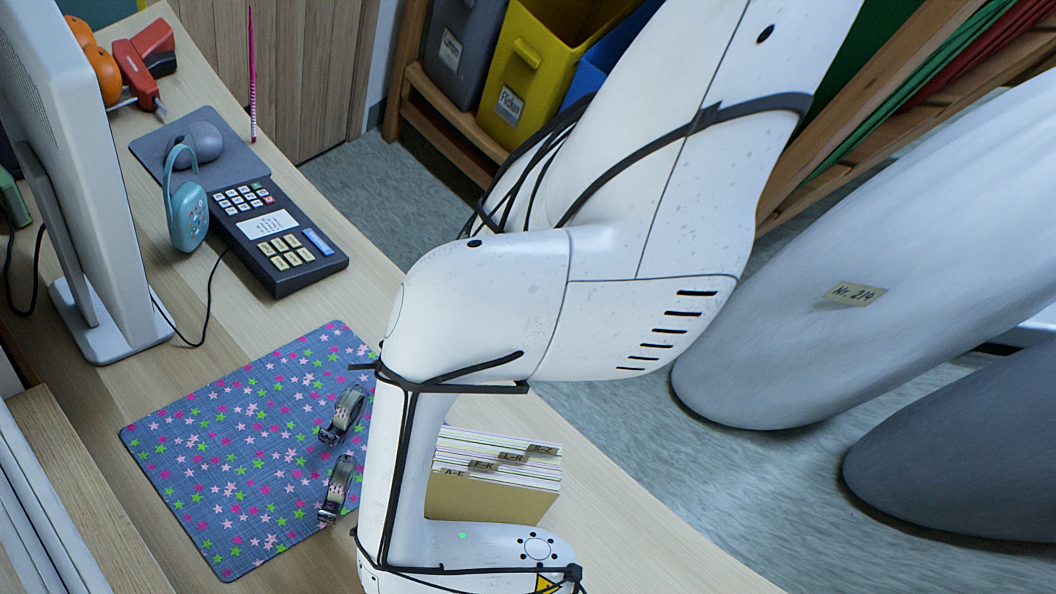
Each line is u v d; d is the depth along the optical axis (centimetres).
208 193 107.3
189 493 84.2
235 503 83.2
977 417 163.1
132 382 93.8
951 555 174.0
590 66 197.5
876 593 170.2
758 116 32.9
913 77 185.6
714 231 33.1
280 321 98.3
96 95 59.5
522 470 71.5
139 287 75.8
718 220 33.1
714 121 32.8
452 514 78.6
